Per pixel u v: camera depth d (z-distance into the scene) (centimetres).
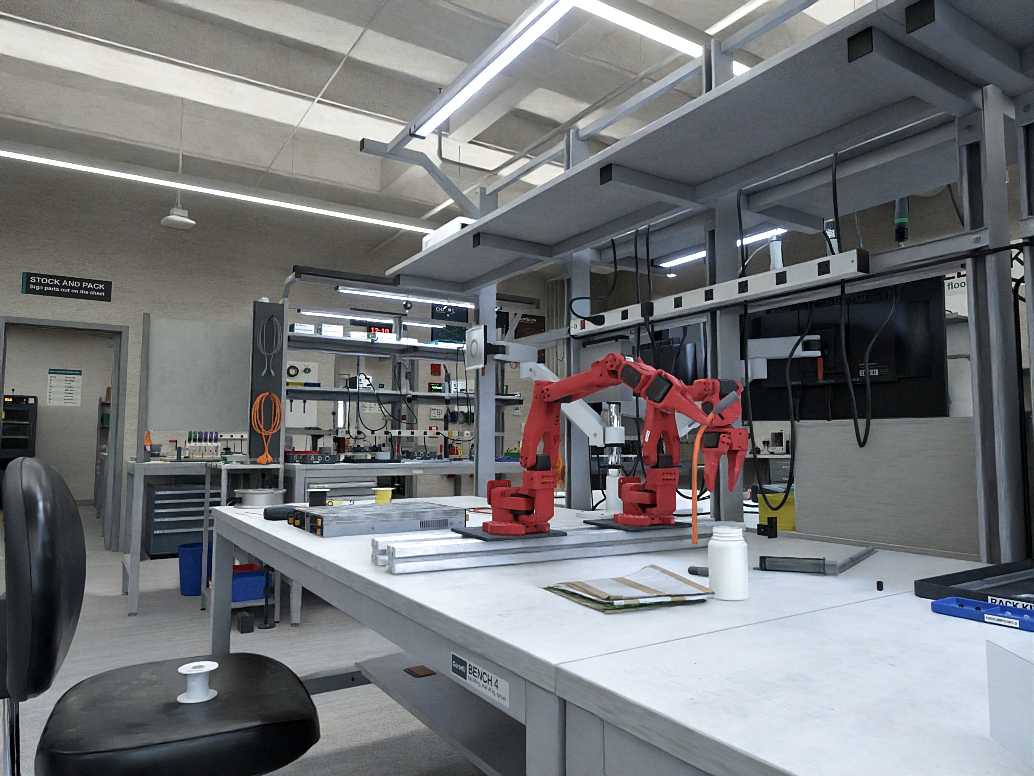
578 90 529.5
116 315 673.0
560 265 881.9
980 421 116.0
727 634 70.5
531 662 63.8
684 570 106.5
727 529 89.9
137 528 416.8
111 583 509.8
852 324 168.8
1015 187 571.2
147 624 393.9
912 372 160.9
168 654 337.7
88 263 663.2
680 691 54.2
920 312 162.0
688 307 165.8
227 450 462.2
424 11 433.3
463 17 439.3
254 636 369.7
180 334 440.1
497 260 227.9
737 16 361.3
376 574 102.8
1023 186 111.8
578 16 453.7
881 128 124.6
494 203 269.3
